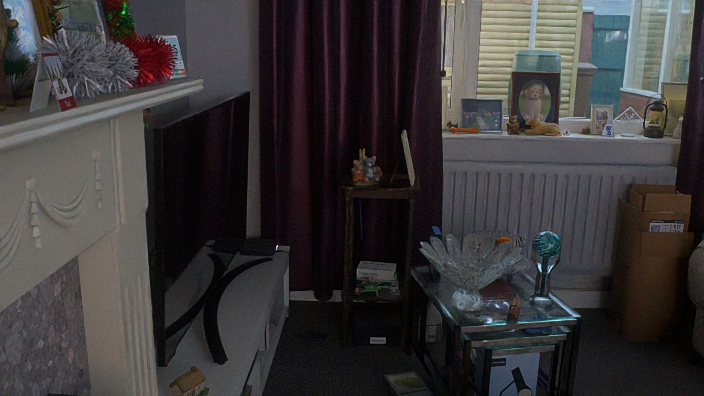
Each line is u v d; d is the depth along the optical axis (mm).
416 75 2787
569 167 2956
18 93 774
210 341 1975
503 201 3003
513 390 2268
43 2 939
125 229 1198
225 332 2099
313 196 3088
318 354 2705
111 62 869
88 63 830
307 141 3032
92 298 1185
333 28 2800
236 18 2942
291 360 2649
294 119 3003
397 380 2428
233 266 2707
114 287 1179
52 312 1072
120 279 1178
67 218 953
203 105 3045
